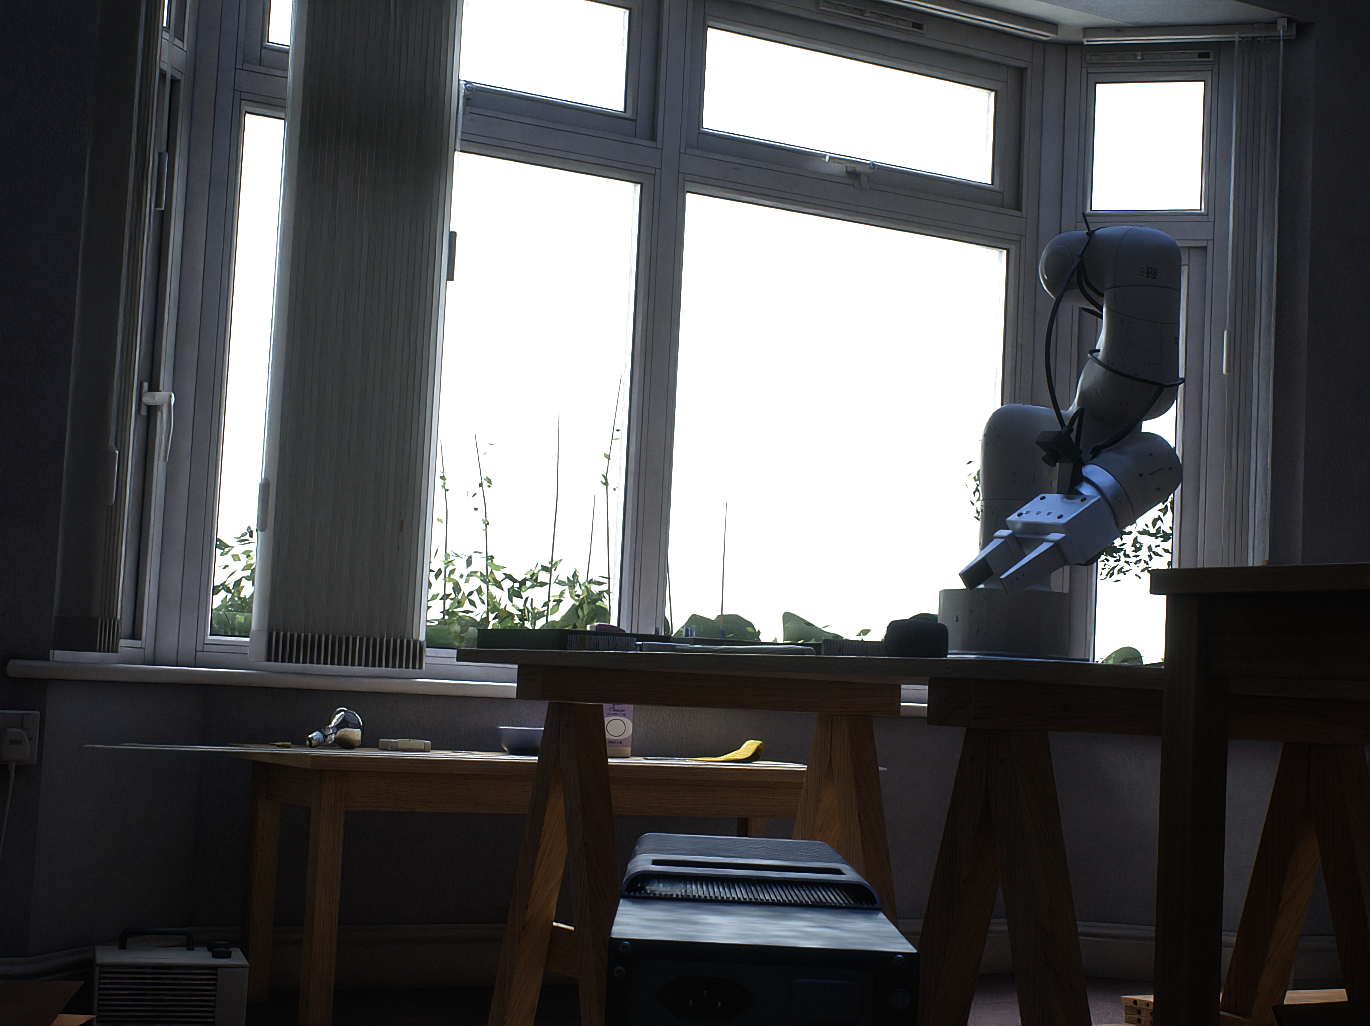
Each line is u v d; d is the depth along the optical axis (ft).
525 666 9.418
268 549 13.920
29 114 12.011
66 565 12.341
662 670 9.130
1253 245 17.322
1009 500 8.035
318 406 14.156
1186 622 6.219
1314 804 7.620
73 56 12.146
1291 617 5.931
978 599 7.985
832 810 10.223
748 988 3.595
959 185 17.396
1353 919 7.430
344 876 14.085
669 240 15.965
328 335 14.106
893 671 7.050
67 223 12.087
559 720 9.455
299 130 14.075
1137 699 7.137
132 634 13.736
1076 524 7.419
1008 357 17.530
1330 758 7.576
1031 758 6.878
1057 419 8.151
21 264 11.952
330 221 14.252
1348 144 17.090
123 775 12.734
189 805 13.525
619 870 15.078
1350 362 16.992
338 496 14.106
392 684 14.186
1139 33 17.286
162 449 13.673
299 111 14.114
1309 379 16.764
